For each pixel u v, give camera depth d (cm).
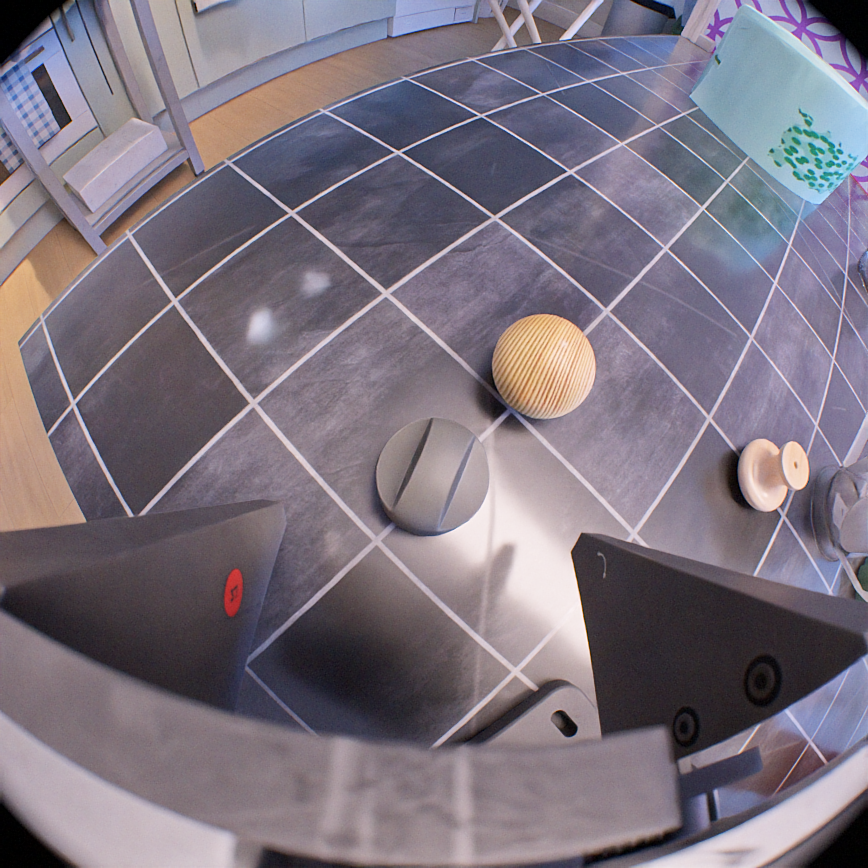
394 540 15.9
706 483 17.7
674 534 16.9
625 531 16.8
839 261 25.7
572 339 14.4
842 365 21.5
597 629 9.8
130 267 18.2
